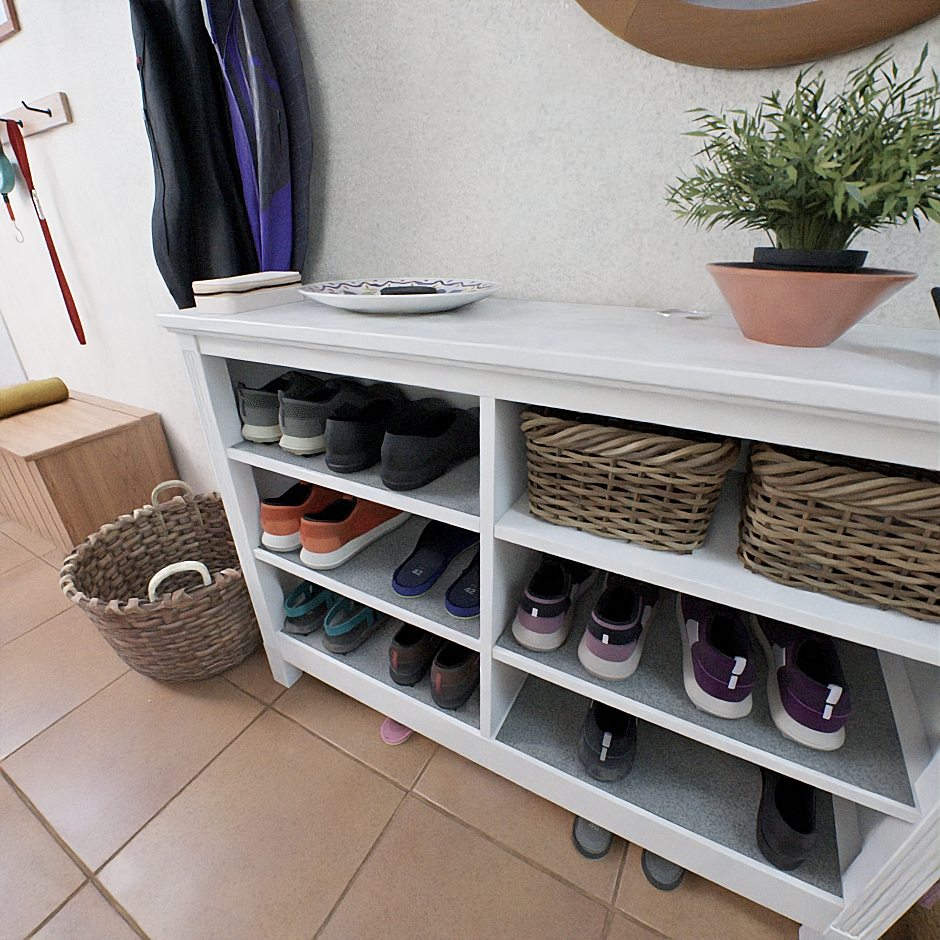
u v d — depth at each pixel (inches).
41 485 52.98
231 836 32.95
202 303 28.39
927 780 19.55
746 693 22.48
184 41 31.34
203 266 39.31
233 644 43.31
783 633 25.33
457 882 30.54
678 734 32.27
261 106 29.31
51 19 43.25
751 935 27.55
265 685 44.65
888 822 21.61
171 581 53.27
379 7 29.18
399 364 22.84
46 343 71.23
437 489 27.39
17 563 61.56
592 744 28.59
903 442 14.50
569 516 24.24
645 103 24.89
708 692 23.21
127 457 59.24
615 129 26.01
